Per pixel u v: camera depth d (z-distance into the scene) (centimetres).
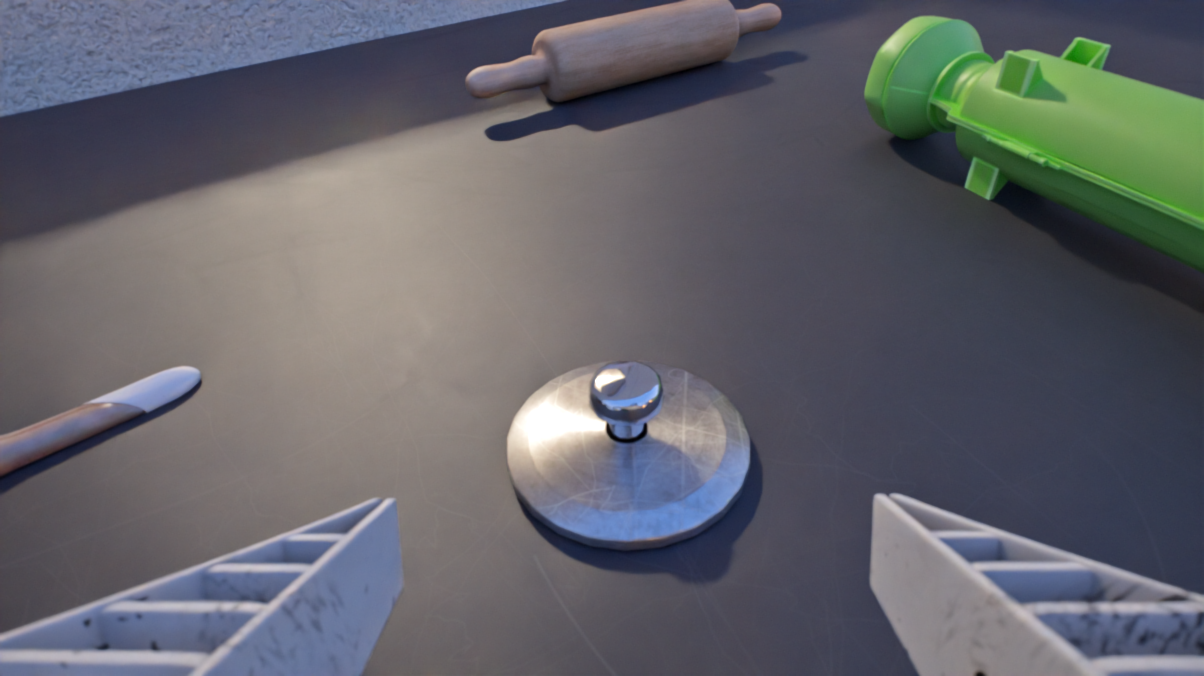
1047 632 6.9
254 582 9.1
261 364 23.3
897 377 21.1
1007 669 7.5
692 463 17.8
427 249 28.9
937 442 18.9
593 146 36.7
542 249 28.4
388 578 11.5
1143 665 6.3
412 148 37.9
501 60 50.4
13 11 60.0
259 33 71.3
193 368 22.7
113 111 45.9
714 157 34.8
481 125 40.1
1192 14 51.0
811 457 18.8
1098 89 25.2
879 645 14.5
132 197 34.7
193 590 9.0
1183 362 21.0
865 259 26.5
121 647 8.1
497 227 30.1
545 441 18.7
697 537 16.9
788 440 19.3
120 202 34.3
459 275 27.1
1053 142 25.9
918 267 25.9
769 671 14.2
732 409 19.6
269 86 48.4
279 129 41.4
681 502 16.9
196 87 49.2
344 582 9.7
